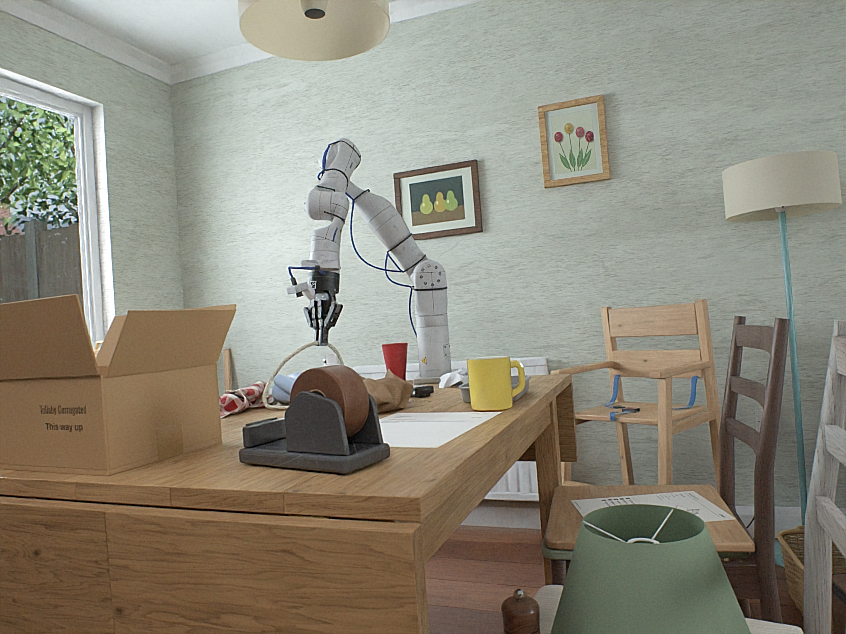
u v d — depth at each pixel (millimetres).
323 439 725
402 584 574
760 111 2263
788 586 1806
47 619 753
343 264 2913
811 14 2195
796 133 2221
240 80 3118
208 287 3207
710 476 2343
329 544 602
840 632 1433
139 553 694
